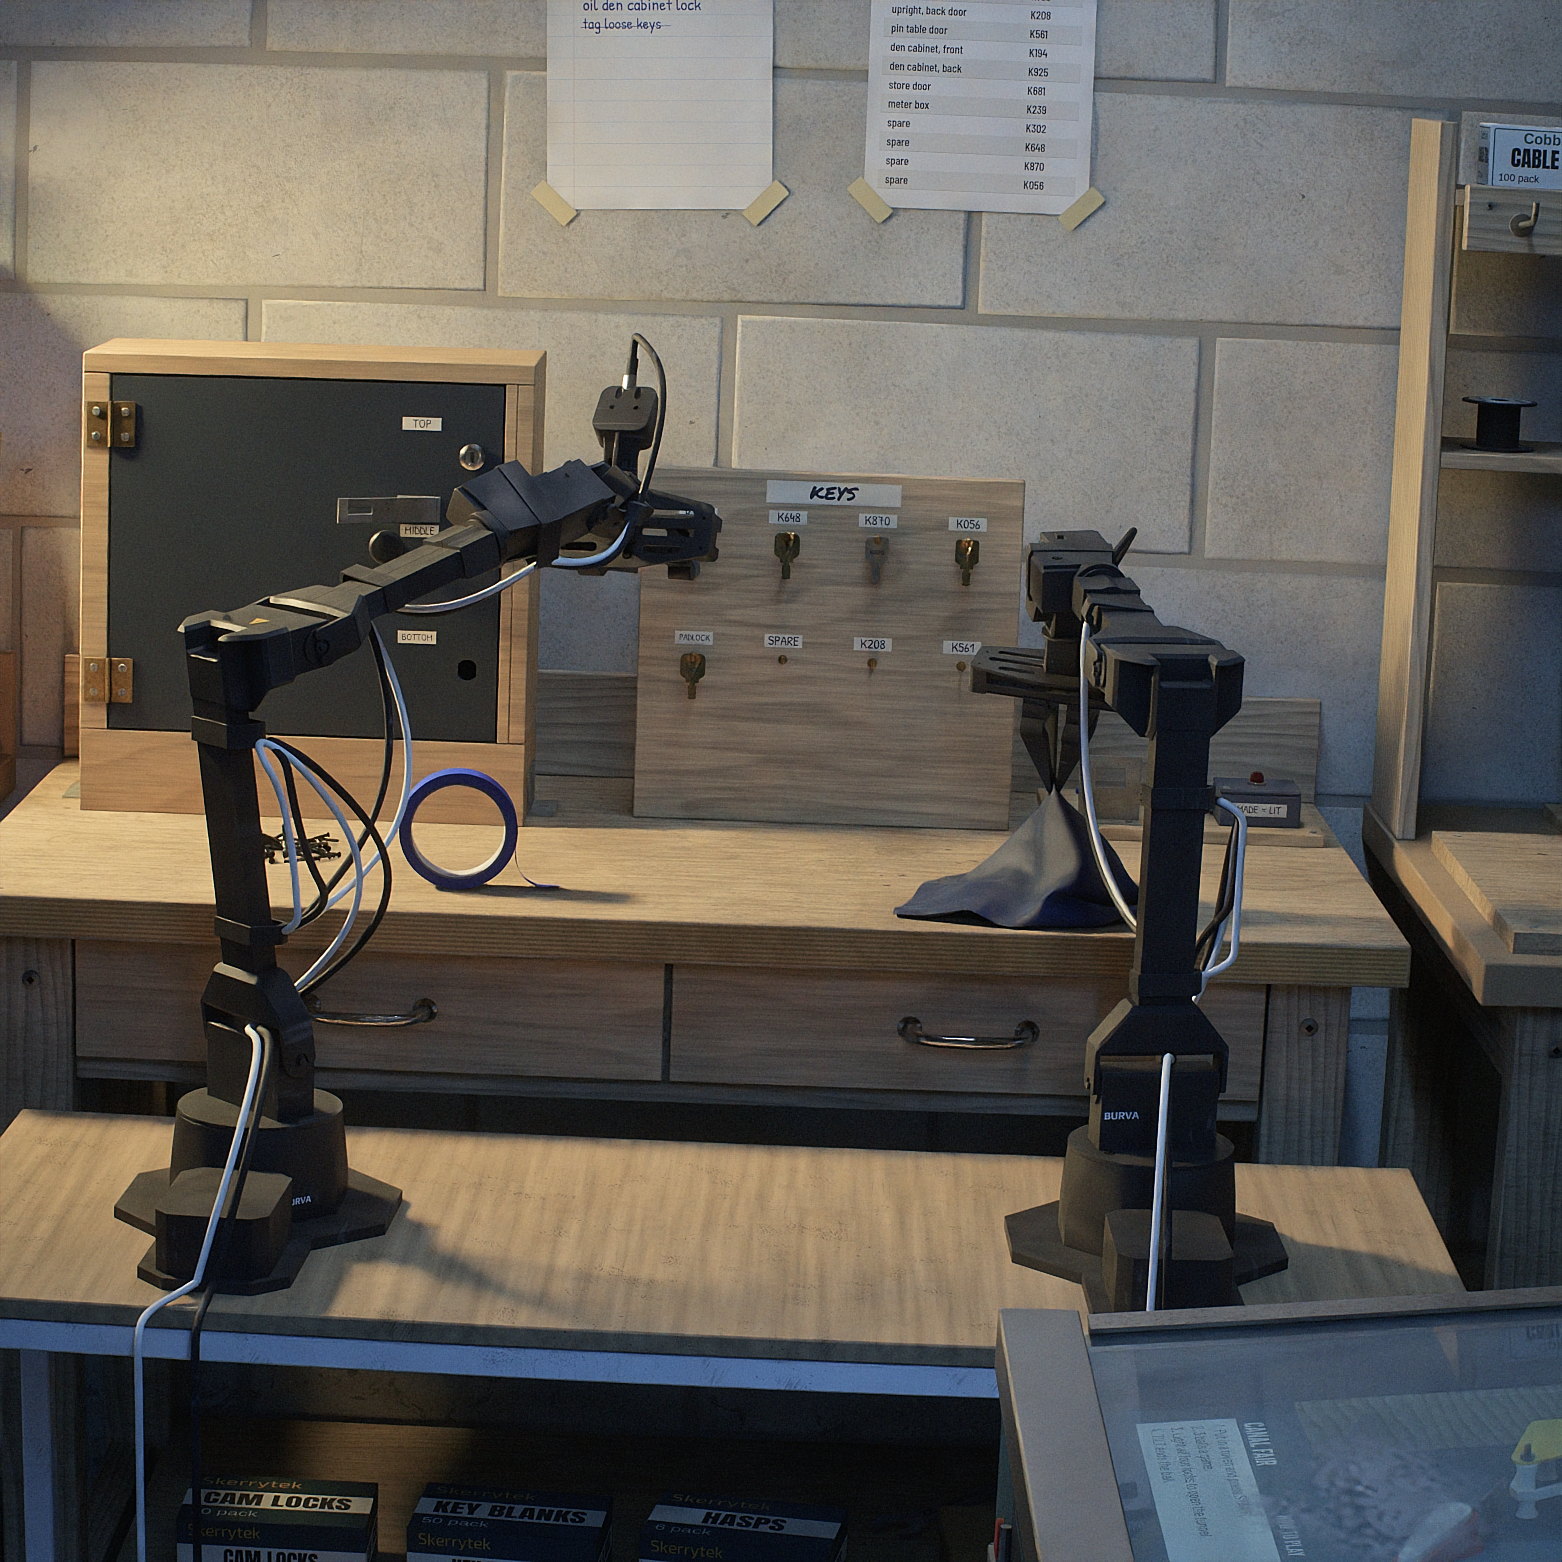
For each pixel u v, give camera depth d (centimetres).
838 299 354.8
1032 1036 309.1
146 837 327.5
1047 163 352.2
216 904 276.7
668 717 342.1
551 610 360.6
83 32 350.0
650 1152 300.5
